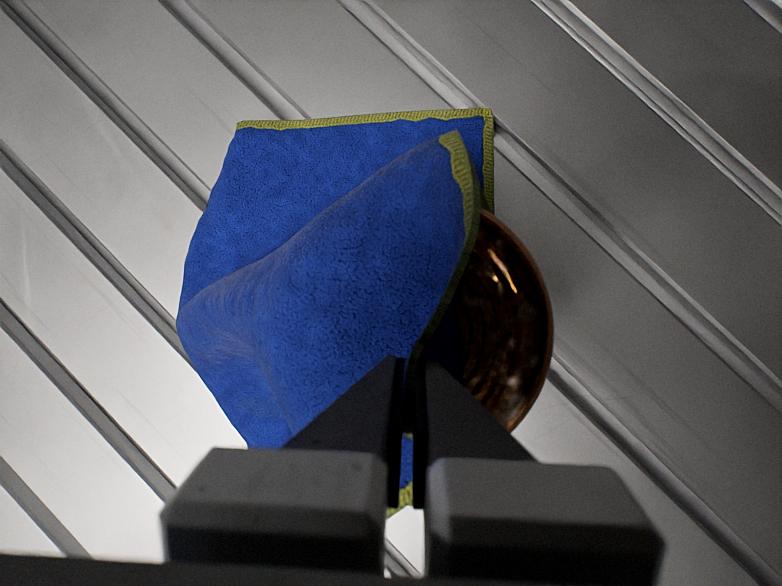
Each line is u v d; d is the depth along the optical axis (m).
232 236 0.224
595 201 0.214
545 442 0.217
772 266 0.206
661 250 0.211
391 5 0.223
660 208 0.211
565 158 0.215
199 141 0.233
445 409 0.074
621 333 0.213
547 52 0.216
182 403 0.235
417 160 0.126
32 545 0.244
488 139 0.217
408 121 0.220
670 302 0.222
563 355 0.216
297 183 0.225
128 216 0.237
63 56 0.253
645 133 0.212
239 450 0.050
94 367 0.240
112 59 0.237
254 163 0.221
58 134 0.241
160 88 0.235
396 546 0.224
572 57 0.215
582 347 0.215
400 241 0.126
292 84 0.228
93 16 0.238
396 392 0.088
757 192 0.216
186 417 0.235
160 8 0.235
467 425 0.068
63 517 0.242
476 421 0.070
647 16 0.211
